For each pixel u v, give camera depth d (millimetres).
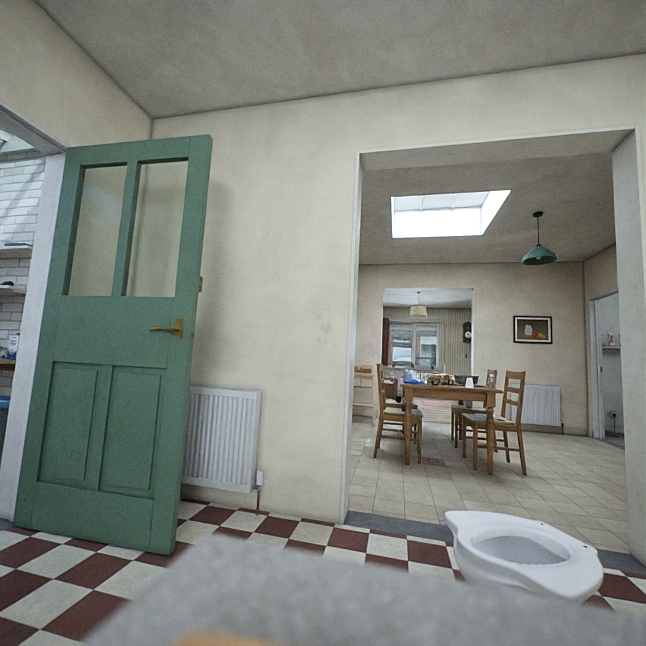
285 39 1883
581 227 4093
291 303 2150
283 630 197
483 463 3313
